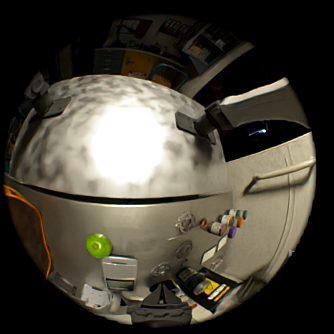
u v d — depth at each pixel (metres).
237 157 2.830
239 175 0.358
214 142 0.302
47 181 0.082
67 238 0.088
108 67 0.614
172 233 0.197
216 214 0.282
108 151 0.154
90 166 0.135
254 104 0.060
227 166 0.434
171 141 0.221
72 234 0.099
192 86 0.679
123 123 0.177
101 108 0.159
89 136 0.141
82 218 0.123
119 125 0.172
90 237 0.094
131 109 0.192
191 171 0.229
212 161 0.283
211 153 0.290
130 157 0.171
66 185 0.106
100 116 0.156
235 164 0.385
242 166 0.343
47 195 0.088
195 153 0.250
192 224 0.218
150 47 0.463
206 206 0.263
